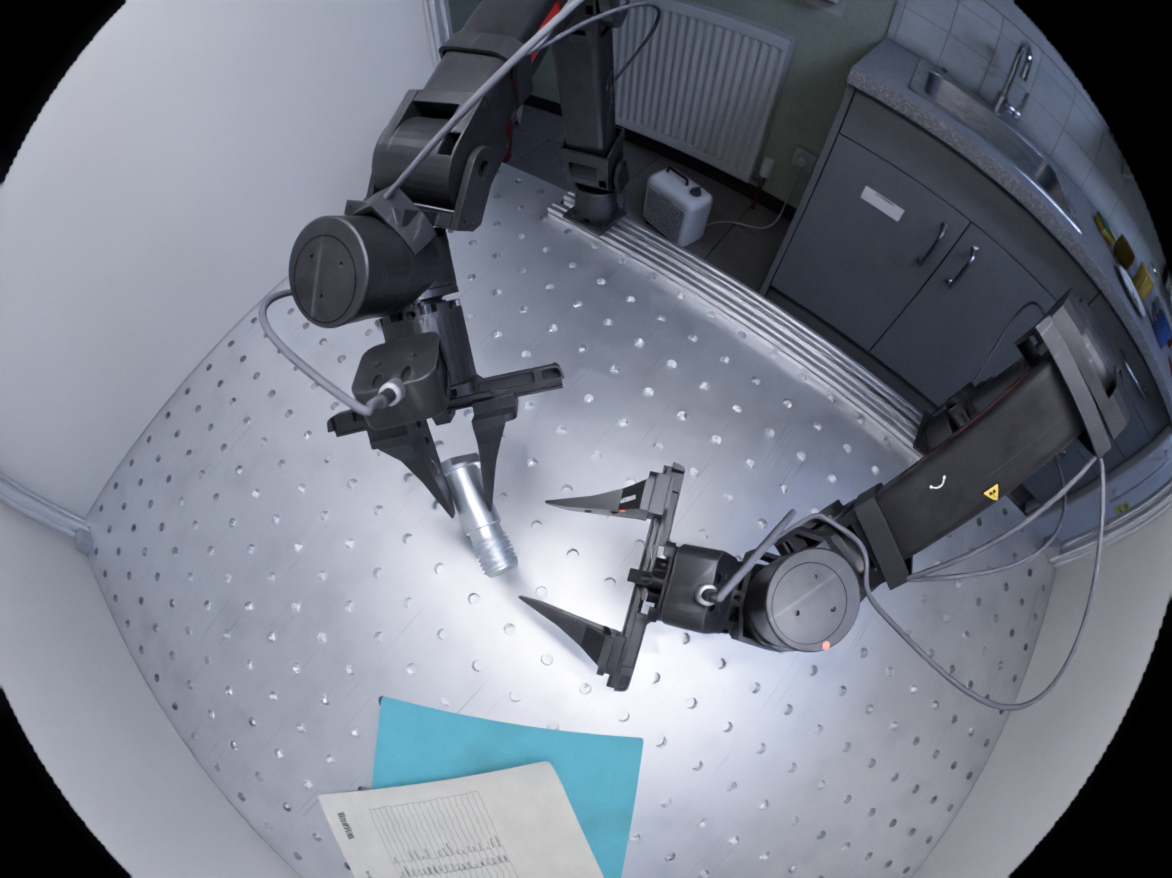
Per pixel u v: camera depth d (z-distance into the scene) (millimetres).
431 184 256
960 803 351
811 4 923
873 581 286
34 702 164
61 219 277
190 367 602
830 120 1245
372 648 467
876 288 1097
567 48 370
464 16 1457
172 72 296
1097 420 150
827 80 1128
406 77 598
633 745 429
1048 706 320
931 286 960
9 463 320
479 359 608
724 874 358
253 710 426
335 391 183
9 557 265
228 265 566
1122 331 526
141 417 554
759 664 461
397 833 379
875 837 355
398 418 240
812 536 303
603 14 264
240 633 463
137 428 554
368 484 542
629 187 1754
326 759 411
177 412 582
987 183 651
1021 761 300
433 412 242
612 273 665
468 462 367
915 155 744
